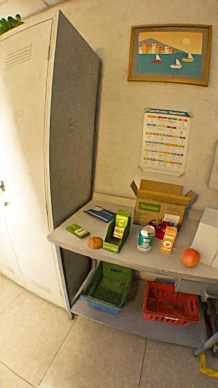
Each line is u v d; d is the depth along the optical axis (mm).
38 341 826
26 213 811
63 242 667
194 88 743
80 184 991
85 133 908
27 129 629
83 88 750
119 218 711
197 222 940
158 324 890
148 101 859
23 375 606
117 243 693
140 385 629
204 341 744
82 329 971
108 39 768
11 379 568
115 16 692
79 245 661
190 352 803
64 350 802
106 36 763
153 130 912
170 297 1081
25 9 734
